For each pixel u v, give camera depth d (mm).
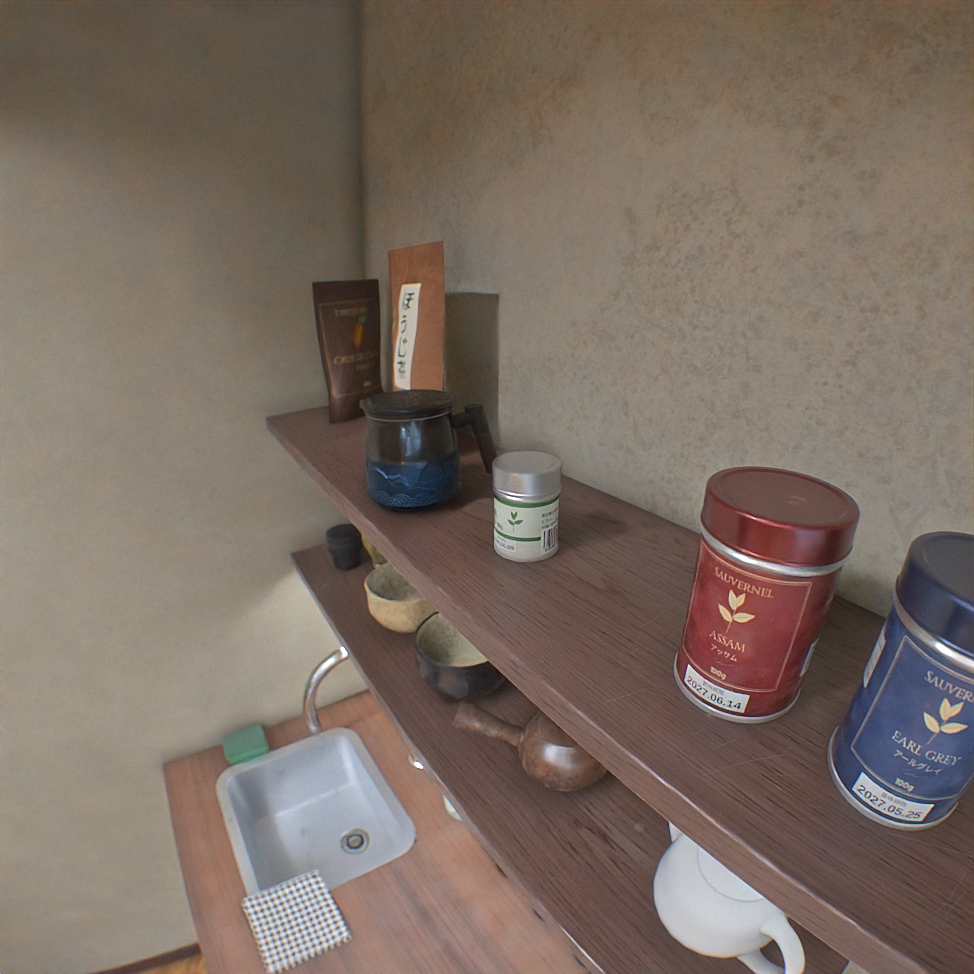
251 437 861
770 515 196
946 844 138
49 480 665
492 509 473
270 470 900
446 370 716
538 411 566
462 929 640
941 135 188
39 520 667
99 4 453
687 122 323
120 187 600
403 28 597
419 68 591
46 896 767
